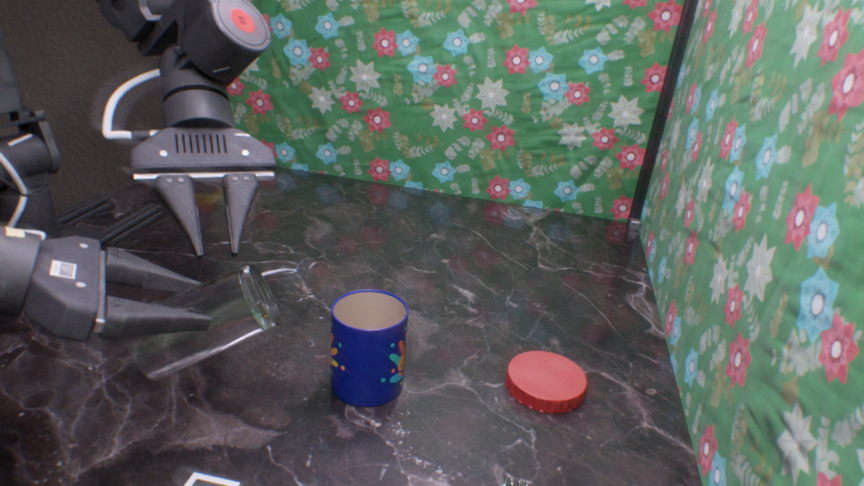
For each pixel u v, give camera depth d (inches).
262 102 47.88
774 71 23.04
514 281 36.23
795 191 19.33
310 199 44.47
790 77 21.38
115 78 70.51
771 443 17.97
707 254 27.43
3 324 27.46
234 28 20.25
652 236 40.13
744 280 22.38
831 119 17.74
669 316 32.20
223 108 21.61
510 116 44.85
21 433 21.87
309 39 44.96
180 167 20.59
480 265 37.67
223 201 42.51
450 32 42.94
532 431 24.72
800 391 16.77
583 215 47.20
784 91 21.71
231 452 22.09
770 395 18.58
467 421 24.86
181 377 25.48
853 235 15.45
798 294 17.90
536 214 46.38
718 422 22.51
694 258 29.40
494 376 27.74
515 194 47.53
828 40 18.86
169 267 33.56
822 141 18.07
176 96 21.01
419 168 48.00
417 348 29.08
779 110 21.86
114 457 21.33
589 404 26.64
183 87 21.23
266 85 47.18
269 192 44.87
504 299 34.17
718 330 24.24
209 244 36.49
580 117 43.97
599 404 26.71
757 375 19.78
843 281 15.54
